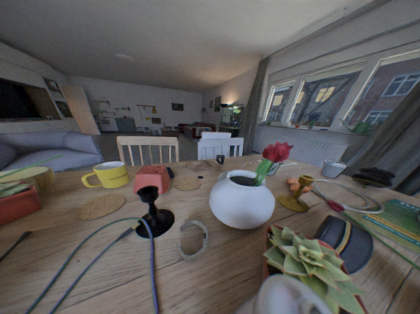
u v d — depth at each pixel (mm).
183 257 208
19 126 2136
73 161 1293
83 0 1342
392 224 306
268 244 176
